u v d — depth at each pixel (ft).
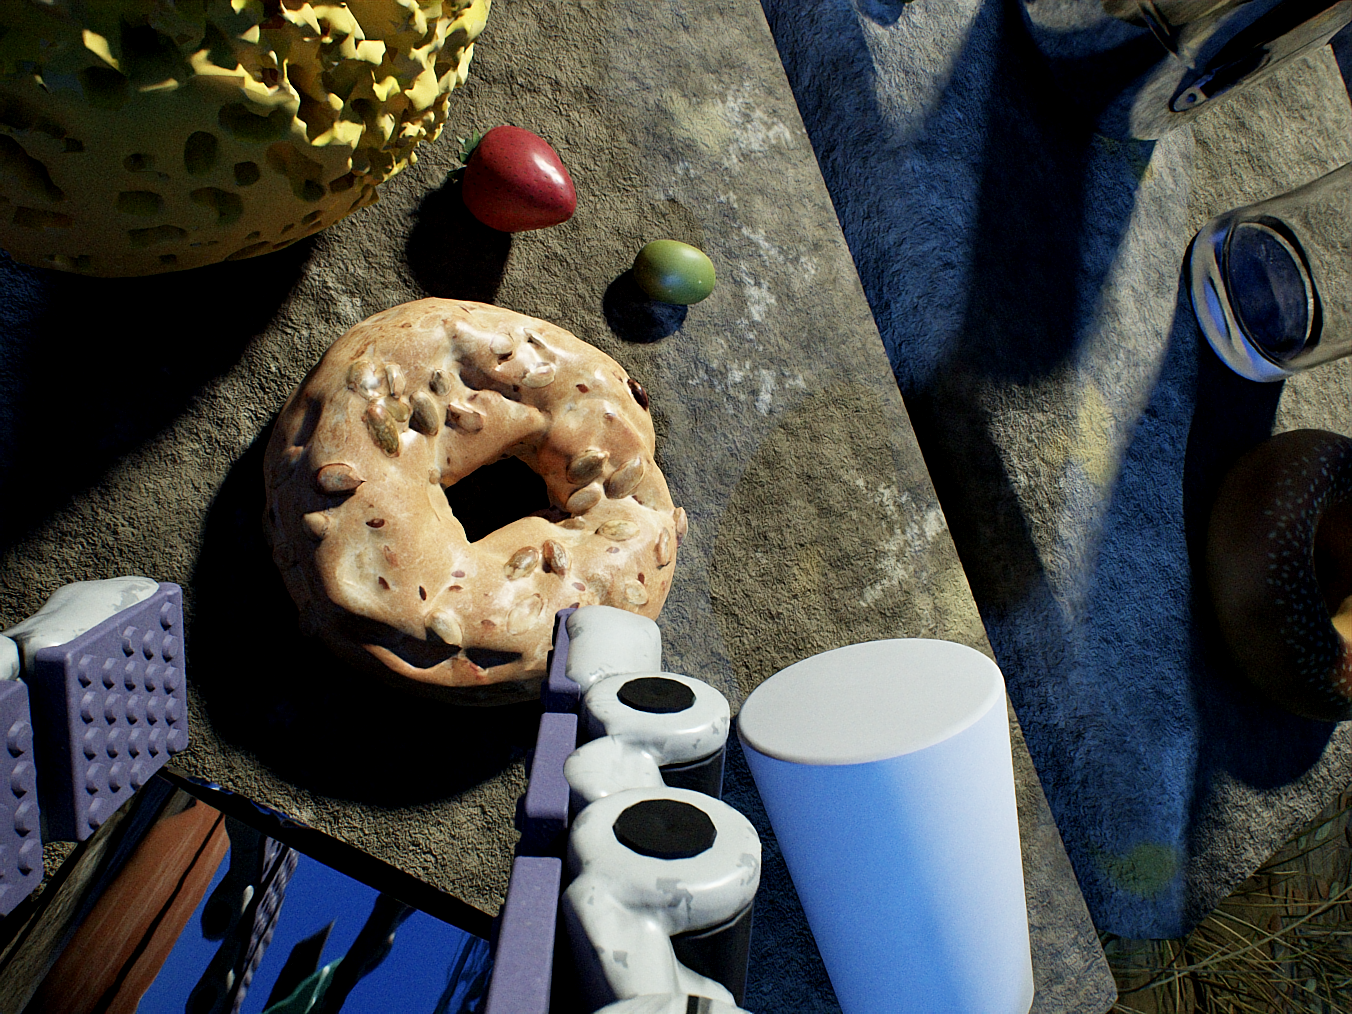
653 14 0.909
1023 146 1.116
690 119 0.911
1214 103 1.098
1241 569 1.070
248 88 0.465
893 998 0.720
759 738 0.719
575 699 0.337
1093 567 1.068
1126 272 1.168
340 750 0.692
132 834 0.451
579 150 0.852
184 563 0.665
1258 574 1.060
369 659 0.640
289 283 0.724
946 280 1.033
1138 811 1.048
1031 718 1.115
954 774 0.664
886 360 0.977
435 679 0.650
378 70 0.538
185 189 0.498
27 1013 0.416
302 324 0.724
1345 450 1.120
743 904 0.236
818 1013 0.835
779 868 0.839
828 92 1.053
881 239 1.052
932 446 1.088
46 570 0.628
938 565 0.969
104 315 0.665
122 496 0.654
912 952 0.699
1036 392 1.067
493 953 0.217
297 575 0.637
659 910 0.225
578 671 0.342
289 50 0.482
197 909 0.420
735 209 0.919
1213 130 1.293
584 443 0.726
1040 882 0.969
